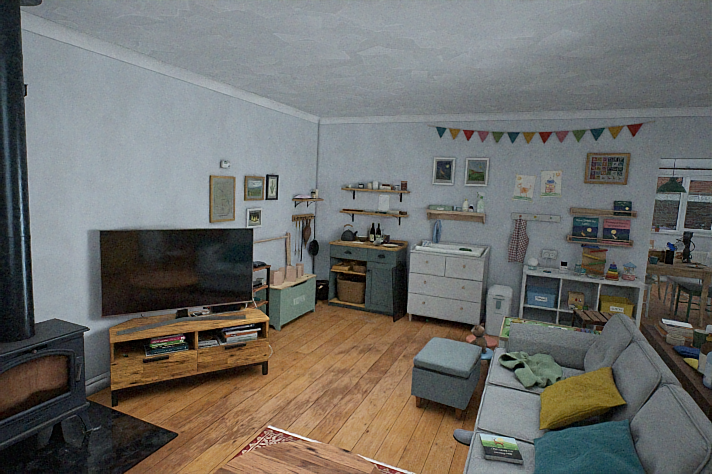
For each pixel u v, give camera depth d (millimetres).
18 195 2217
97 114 2910
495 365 2845
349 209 5586
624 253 4472
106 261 2944
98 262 3012
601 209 4524
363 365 3739
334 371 3593
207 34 2639
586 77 3227
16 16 2146
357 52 2865
